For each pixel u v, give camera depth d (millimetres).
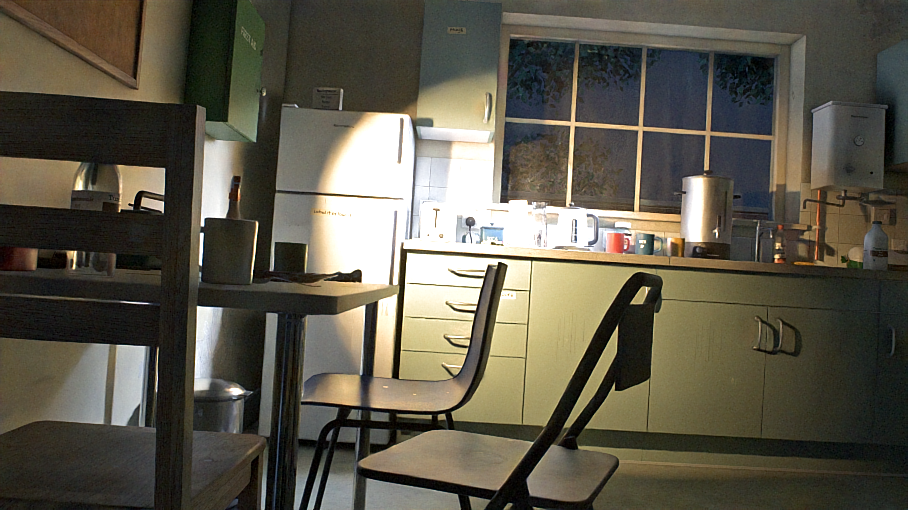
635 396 3131
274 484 965
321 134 3111
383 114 3117
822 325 3150
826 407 3137
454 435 1424
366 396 1834
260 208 3443
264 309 924
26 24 1459
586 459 1293
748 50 3956
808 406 3136
